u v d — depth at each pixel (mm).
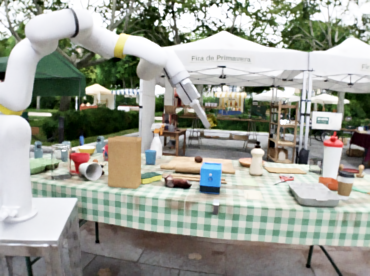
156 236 1972
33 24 605
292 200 888
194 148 6747
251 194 945
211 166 1012
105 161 1435
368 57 3904
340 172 891
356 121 11666
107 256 1642
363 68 3873
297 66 4104
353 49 4617
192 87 848
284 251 1766
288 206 828
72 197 947
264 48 4673
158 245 1836
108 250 1719
